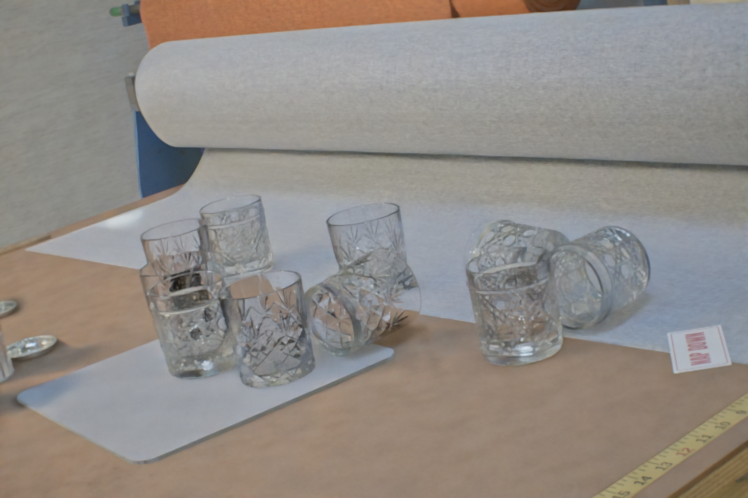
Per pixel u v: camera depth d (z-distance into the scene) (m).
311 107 1.972
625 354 1.261
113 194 4.243
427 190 1.948
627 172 1.705
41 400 1.448
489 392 1.240
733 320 1.283
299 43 2.002
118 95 4.229
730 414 1.088
